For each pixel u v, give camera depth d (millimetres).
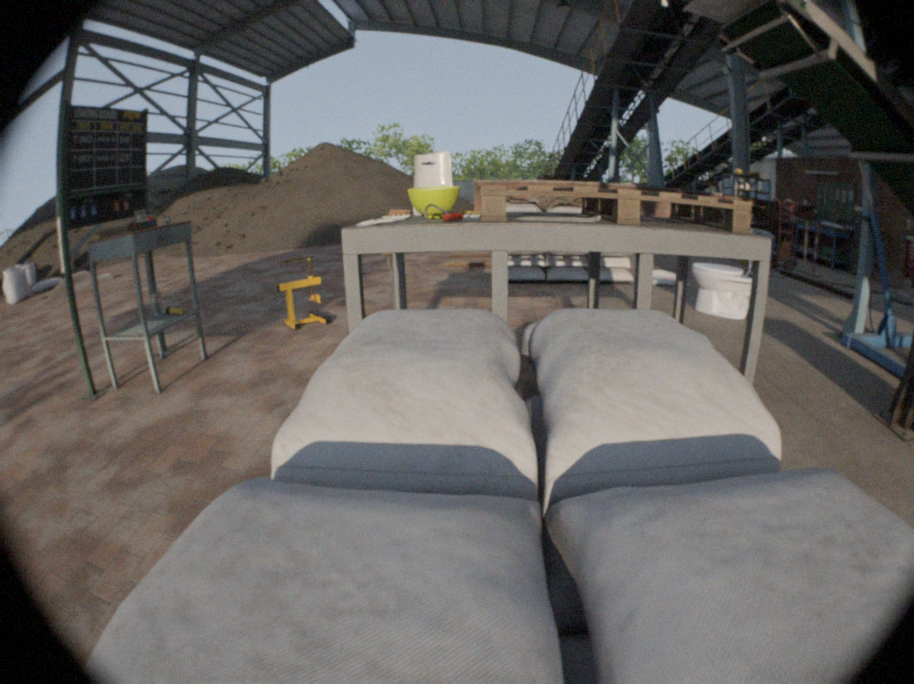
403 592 363
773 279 5482
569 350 1006
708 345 976
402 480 800
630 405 825
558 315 1259
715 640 276
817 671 202
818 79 1762
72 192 1816
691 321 3464
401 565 400
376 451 812
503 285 1787
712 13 1895
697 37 6773
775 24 1497
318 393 873
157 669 224
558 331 1143
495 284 1787
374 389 873
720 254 1702
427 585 373
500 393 858
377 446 814
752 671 231
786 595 299
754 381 2290
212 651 263
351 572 385
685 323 3410
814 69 1697
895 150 1742
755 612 291
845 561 311
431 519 479
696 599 328
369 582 374
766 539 384
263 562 387
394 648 297
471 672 278
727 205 1728
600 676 346
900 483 1177
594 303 2748
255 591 345
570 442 801
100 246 1982
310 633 304
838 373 2301
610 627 374
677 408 819
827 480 464
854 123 1886
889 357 2238
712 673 247
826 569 312
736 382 843
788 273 5745
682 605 330
